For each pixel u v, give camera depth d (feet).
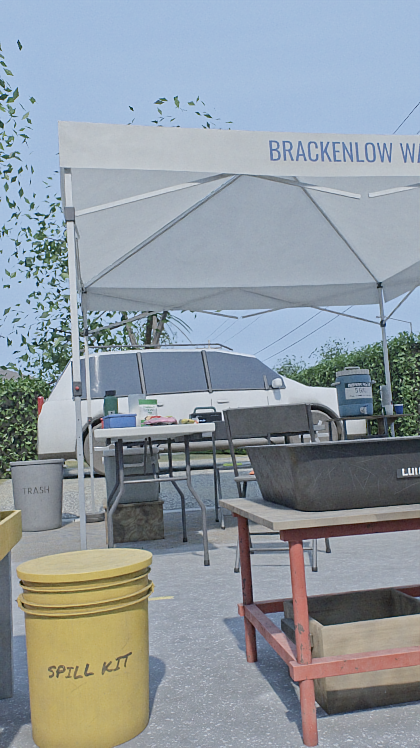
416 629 4.951
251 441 28.057
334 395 29.350
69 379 27.193
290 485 4.855
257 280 20.346
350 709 4.772
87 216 13.922
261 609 6.003
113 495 13.488
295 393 28.908
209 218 17.610
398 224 16.988
